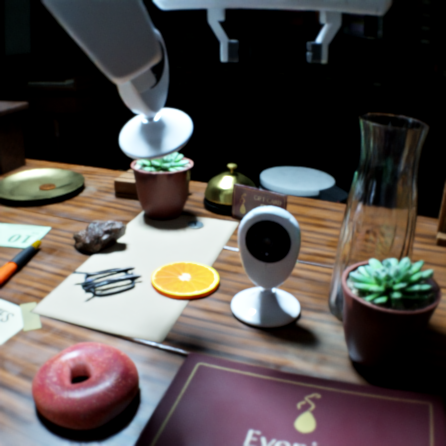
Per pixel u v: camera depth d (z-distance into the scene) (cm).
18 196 78.8
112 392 35.3
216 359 33.8
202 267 57.7
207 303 51.8
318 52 39.7
